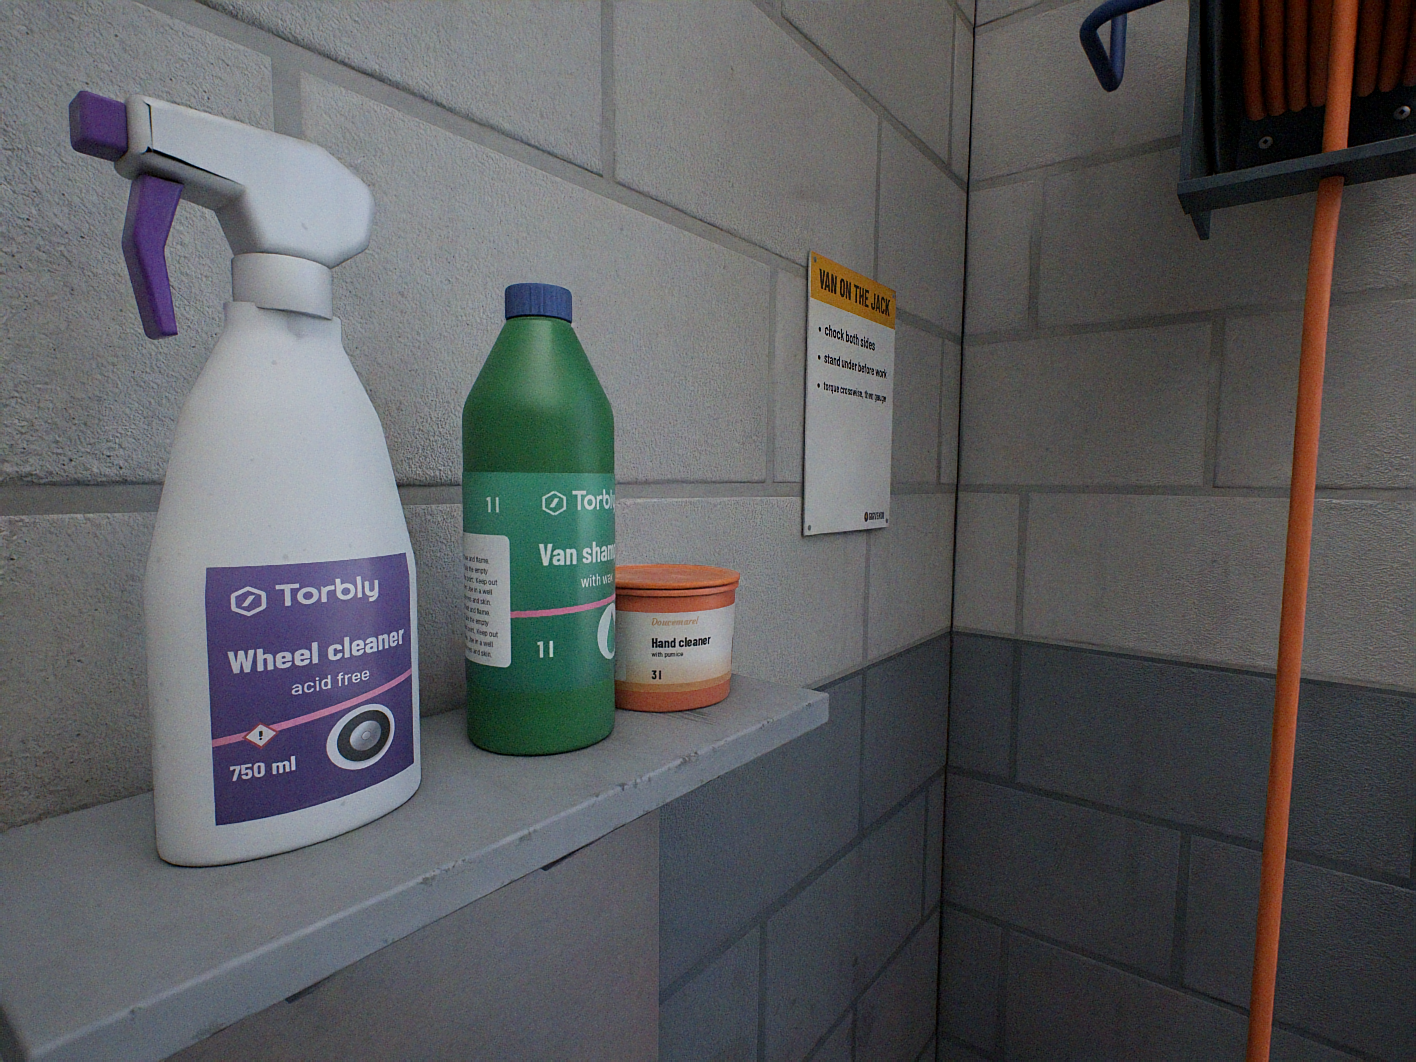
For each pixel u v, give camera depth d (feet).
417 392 1.444
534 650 1.213
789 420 2.509
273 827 0.899
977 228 3.656
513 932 1.636
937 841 3.885
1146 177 3.207
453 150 1.475
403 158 1.395
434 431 1.477
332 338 0.975
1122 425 3.319
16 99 0.979
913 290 3.237
